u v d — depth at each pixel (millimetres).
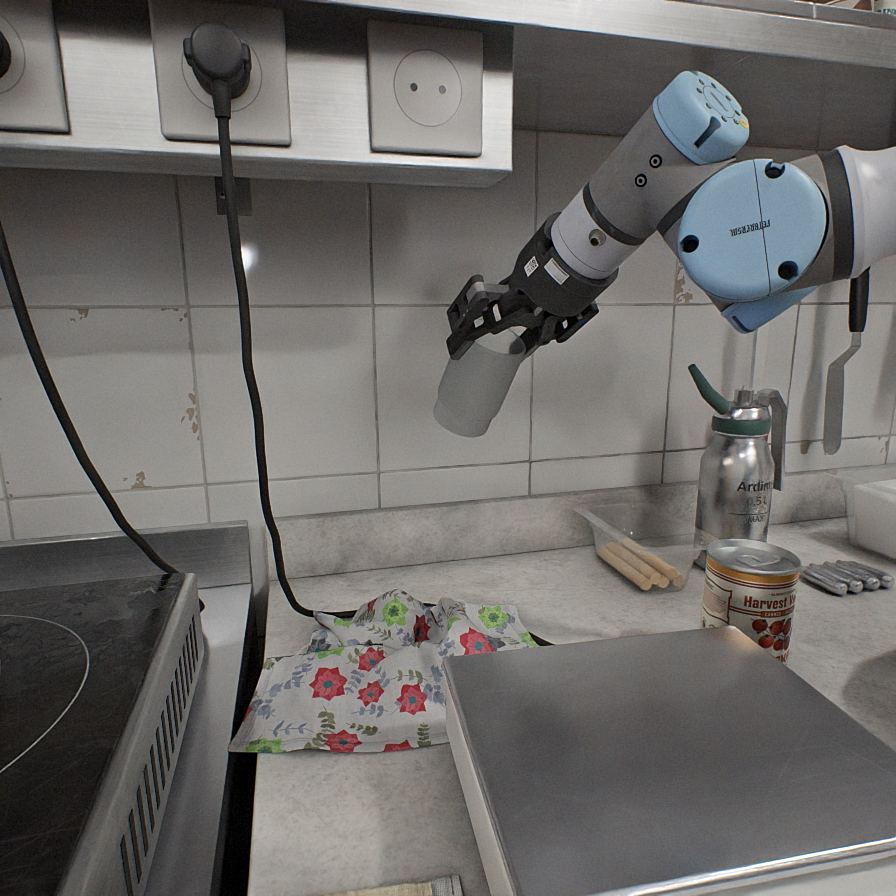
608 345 796
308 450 725
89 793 277
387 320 717
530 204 731
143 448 678
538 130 715
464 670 411
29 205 604
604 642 445
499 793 305
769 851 271
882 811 292
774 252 273
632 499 827
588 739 344
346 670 513
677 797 302
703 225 282
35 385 638
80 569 667
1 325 619
